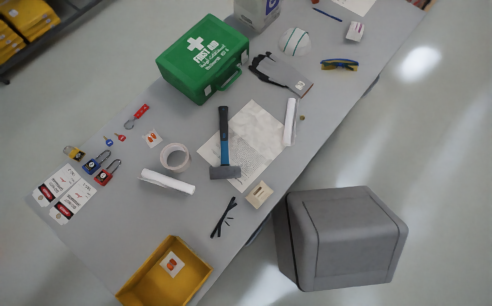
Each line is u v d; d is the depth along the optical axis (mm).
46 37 1991
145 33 2159
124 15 2219
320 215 928
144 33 2159
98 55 2082
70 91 1972
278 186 893
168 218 854
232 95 1007
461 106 1974
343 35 1110
